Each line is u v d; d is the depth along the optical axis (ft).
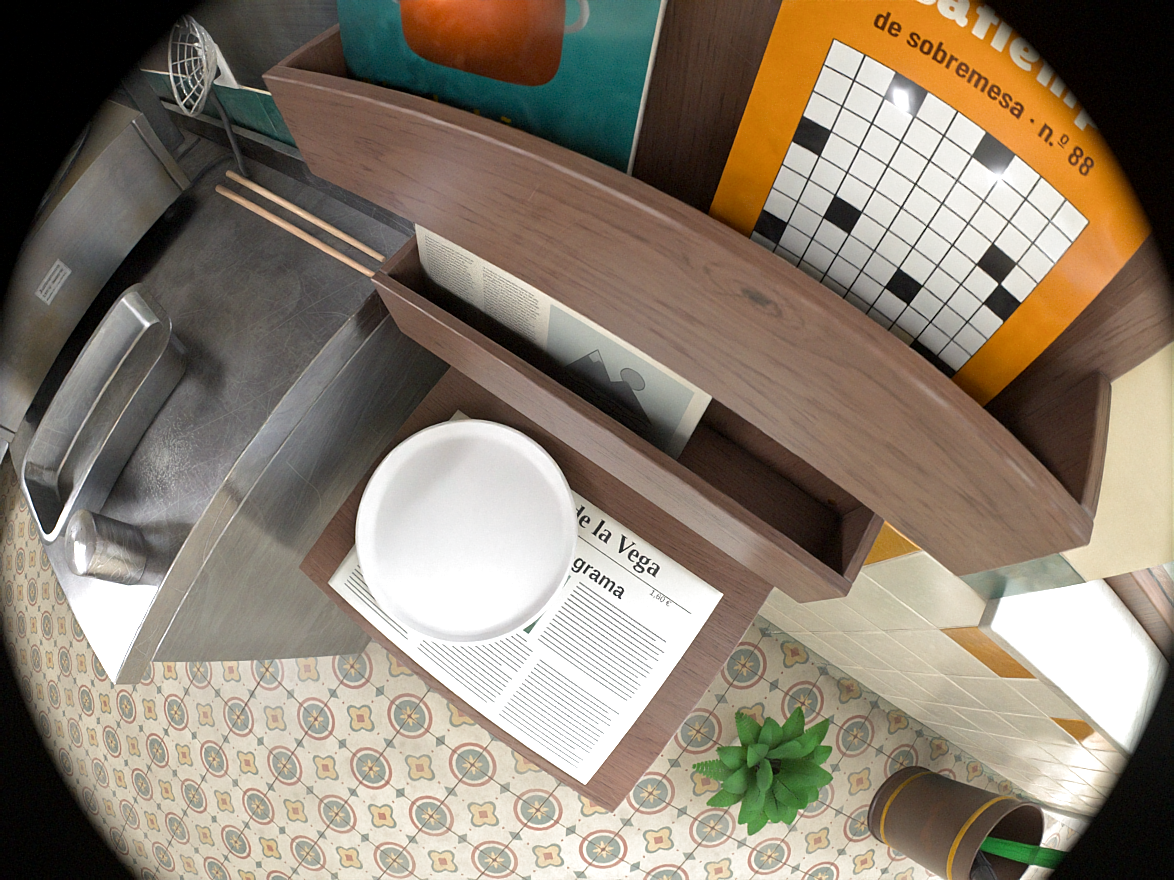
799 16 0.405
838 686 4.080
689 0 0.506
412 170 0.771
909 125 0.434
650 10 0.471
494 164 0.643
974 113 0.368
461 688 1.944
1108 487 0.712
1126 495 0.678
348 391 1.920
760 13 0.471
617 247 0.660
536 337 1.479
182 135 2.012
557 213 0.668
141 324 1.675
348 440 2.110
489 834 3.745
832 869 3.573
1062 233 0.387
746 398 0.781
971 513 0.606
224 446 1.557
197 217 1.879
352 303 1.698
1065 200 0.357
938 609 1.712
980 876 1.989
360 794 3.806
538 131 0.732
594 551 2.094
